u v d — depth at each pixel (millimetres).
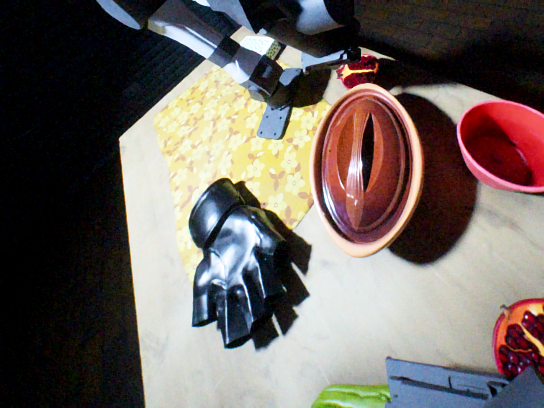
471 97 398
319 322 298
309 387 267
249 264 329
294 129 502
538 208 284
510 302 249
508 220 288
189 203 489
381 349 264
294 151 468
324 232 359
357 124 331
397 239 319
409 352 254
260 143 515
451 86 424
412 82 461
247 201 441
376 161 301
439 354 246
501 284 259
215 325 339
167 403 307
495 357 207
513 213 290
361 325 281
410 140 324
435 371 191
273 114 540
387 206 275
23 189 1680
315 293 317
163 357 340
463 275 274
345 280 313
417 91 445
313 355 282
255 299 303
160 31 391
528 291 248
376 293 294
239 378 295
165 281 408
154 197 540
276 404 269
